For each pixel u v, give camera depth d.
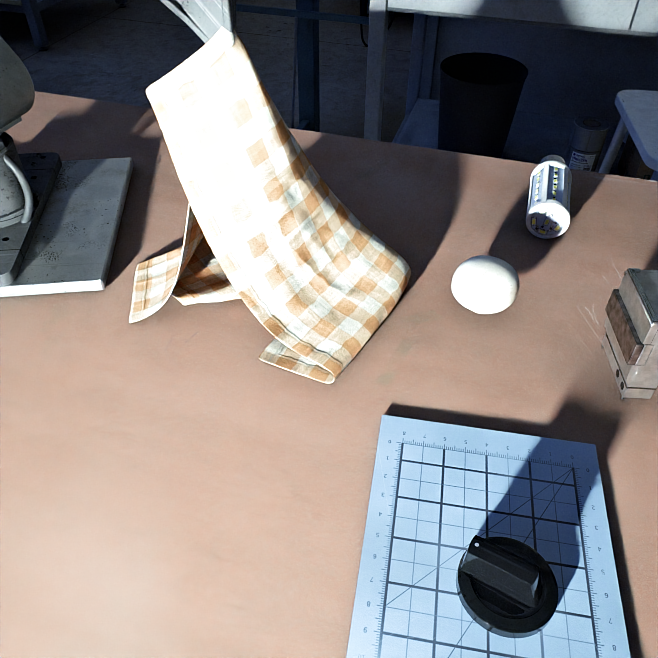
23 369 0.434
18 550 0.336
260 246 0.425
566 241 0.549
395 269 0.481
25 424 0.398
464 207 0.589
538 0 1.377
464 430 0.393
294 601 0.317
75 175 0.607
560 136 2.020
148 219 0.572
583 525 0.345
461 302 0.461
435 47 2.186
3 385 0.423
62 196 0.578
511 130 2.050
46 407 0.409
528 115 2.135
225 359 0.441
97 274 0.493
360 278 0.470
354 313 0.452
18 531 0.344
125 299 0.489
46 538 0.341
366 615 0.309
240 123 0.390
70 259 0.507
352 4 3.717
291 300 0.443
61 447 0.385
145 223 0.567
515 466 0.373
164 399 0.414
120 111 0.741
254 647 0.300
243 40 3.252
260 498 0.360
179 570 0.328
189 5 0.364
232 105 0.385
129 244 0.543
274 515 0.352
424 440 0.387
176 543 0.339
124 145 0.678
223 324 0.468
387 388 0.422
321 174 0.634
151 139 0.688
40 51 3.122
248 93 0.385
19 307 0.481
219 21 0.367
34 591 0.320
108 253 0.515
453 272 0.516
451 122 1.764
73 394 0.417
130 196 0.601
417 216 0.577
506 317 0.475
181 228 0.561
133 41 3.233
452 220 0.573
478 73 1.847
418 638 0.301
